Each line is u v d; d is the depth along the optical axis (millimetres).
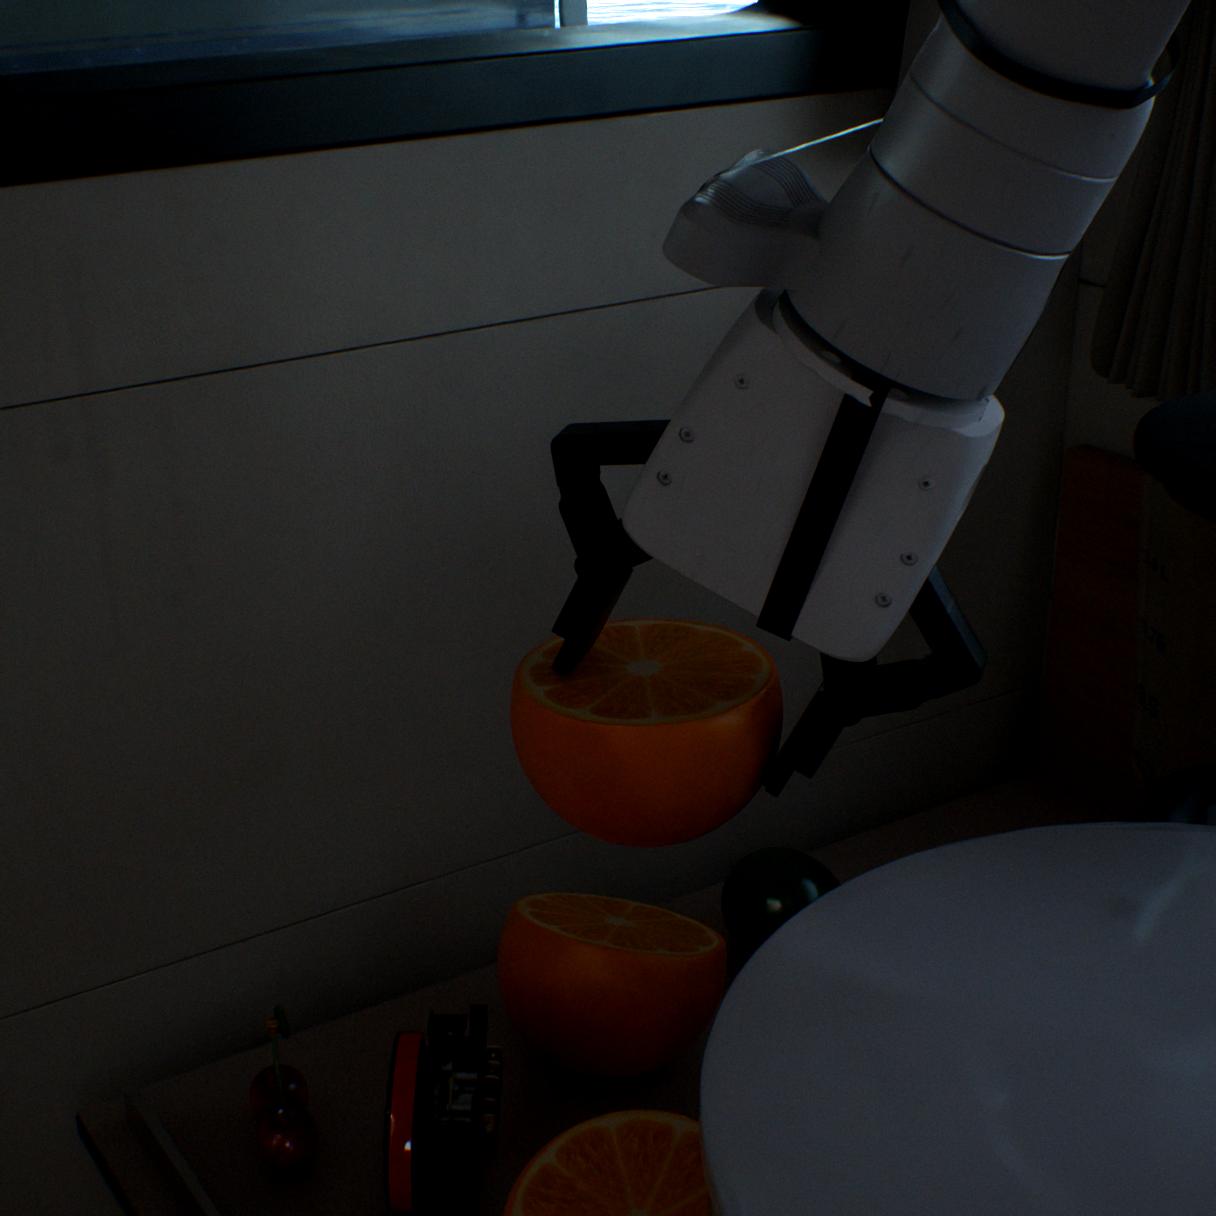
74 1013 834
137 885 828
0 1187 844
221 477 782
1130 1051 532
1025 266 562
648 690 680
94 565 766
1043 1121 505
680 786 662
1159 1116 507
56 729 782
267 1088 801
